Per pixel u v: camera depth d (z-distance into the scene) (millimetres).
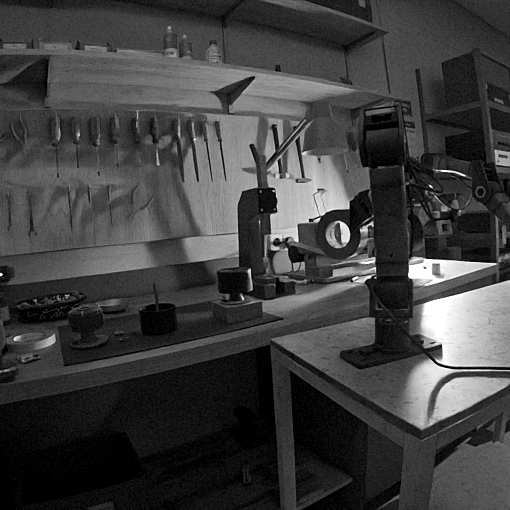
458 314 853
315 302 1082
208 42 1512
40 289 1210
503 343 632
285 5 1458
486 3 2477
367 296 1096
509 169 1993
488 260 2012
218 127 1488
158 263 1439
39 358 718
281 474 834
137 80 1305
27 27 1155
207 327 899
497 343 637
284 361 769
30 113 1169
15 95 1157
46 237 1214
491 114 2136
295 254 1494
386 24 2080
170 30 1258
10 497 1040
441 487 913
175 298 1295
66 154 1238
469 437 1475
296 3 1444
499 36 2923
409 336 566
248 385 1652
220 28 1538
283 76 1404
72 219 1257
